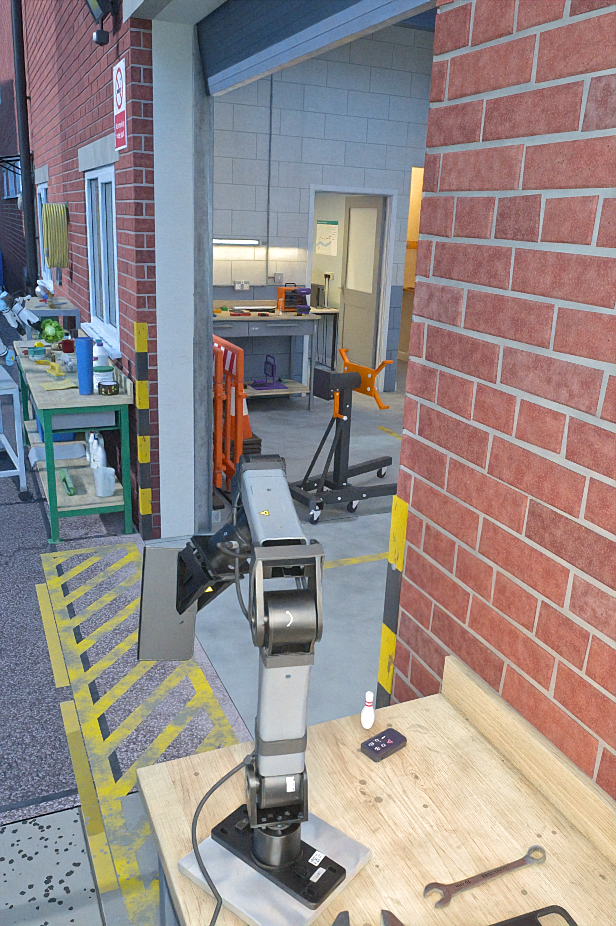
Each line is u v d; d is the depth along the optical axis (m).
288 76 6.669
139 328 3.799
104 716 2.705
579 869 1.035
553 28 1.032
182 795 1.141
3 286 17.101
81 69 4.692
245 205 6.870
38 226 8.226
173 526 4.219
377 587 3.760
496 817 1.124
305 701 0.936
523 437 1.168
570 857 1.055
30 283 8.424
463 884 0.997
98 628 3.275
